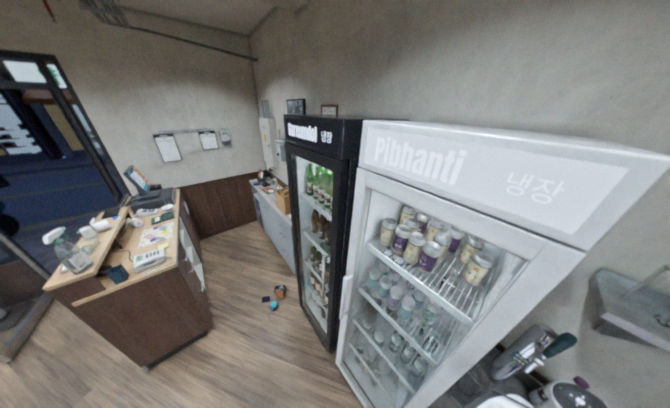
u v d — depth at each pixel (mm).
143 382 1410
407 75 900
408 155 484
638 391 556
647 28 400
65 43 1511
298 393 1412
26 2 1325
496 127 683
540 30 530
